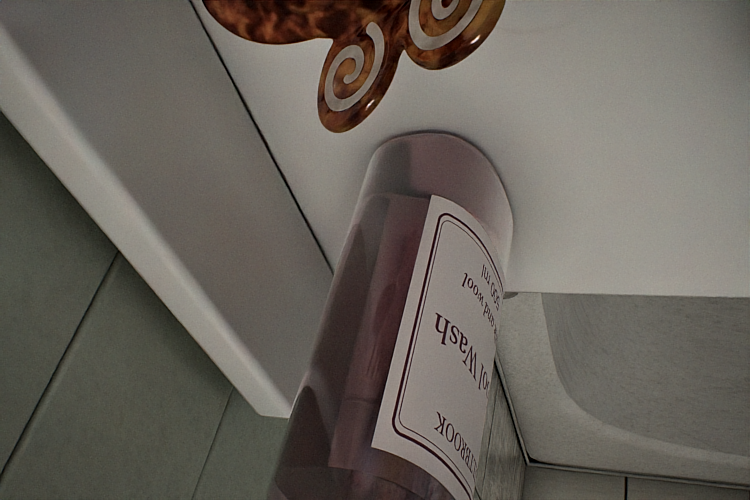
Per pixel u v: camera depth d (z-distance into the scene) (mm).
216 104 263
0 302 213
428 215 244
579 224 293
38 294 226
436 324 225
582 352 943
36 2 187
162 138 234
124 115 218
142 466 272
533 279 328
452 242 242
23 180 220
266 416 357
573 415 934
